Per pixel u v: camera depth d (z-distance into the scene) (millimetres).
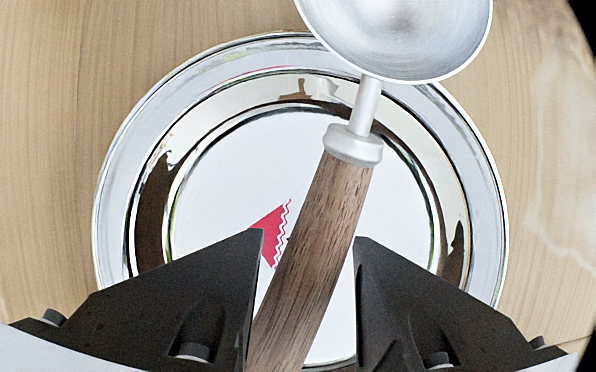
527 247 128
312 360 166
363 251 91
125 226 164
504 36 117
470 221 124
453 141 117
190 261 83
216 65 131
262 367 102
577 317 117
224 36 156
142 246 171
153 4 163
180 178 169
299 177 156
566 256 119
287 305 92
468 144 108
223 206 167
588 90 102
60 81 166
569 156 113
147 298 66
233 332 57
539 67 113
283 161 156
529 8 108
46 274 164
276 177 158
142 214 168
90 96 180
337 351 162
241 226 166
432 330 57
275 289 95
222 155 164
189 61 125
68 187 182
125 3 167
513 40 116
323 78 136
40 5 138
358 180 78
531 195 125
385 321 63
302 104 149
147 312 61
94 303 61
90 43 176
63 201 178
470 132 102
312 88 142
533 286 128
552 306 124
